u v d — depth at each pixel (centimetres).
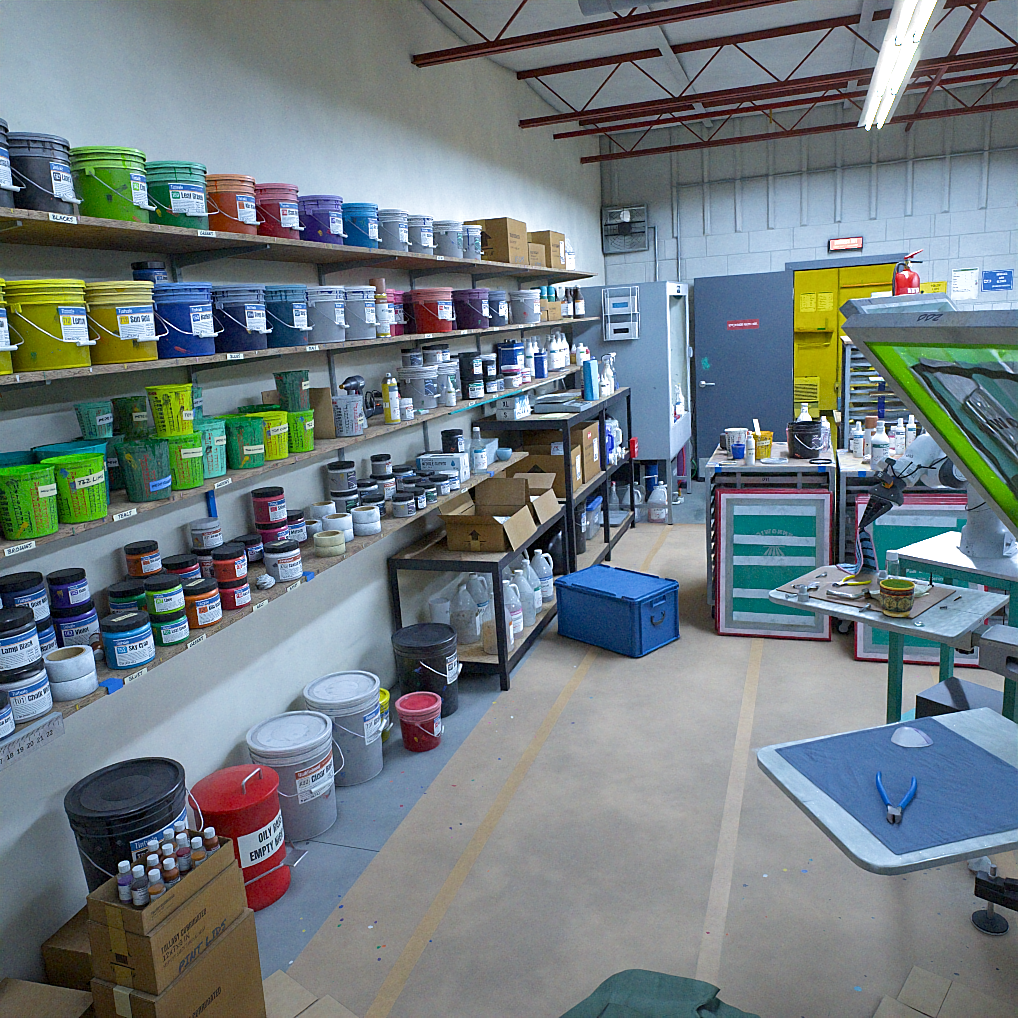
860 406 588.7
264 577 272.4
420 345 459.7
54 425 236.3
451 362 421.3
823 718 368.5
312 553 312.4
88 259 247.0
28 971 229.8
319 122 363.1
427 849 296.0
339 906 269.8
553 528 553.8
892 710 316.5
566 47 537.5
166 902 195.2
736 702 388.7
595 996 99.0
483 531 419.8
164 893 194.7
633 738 362.6
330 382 372.9
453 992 232.2
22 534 182.8
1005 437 154.5
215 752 302.1
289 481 344.1
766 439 479.6
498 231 478.6
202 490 235.0
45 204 201.0
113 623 212.8
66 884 241.4
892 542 419.6
